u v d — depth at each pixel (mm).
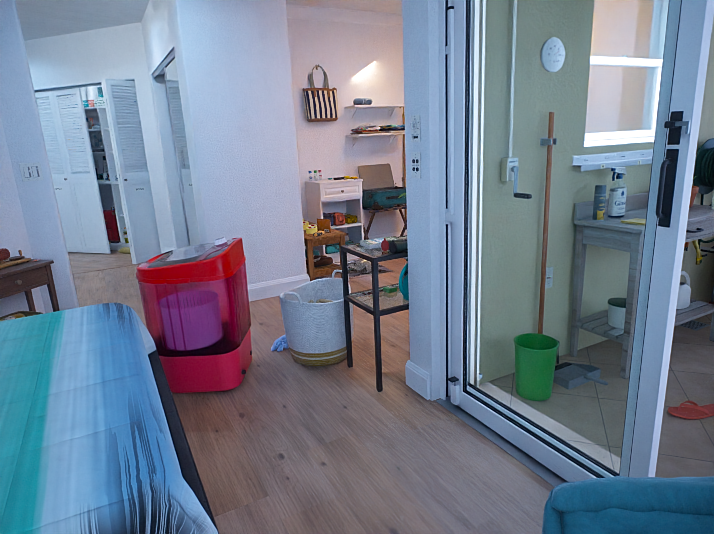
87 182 5993
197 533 1031
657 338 1410
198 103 3590
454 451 2027
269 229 4048
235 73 3669
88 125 6314
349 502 1772
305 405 2435
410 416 2295
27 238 3255
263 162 3909
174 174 5379
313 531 1649
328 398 2491
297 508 1755
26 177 3182
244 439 2180
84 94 6349
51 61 5642
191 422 2335
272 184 3981
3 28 2978
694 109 1232
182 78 3623
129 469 1027
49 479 1008
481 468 1917
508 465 1926
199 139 3644
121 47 5275
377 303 2406
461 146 2017
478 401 2209
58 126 5918
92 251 6265
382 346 3077
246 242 3977
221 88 3644
